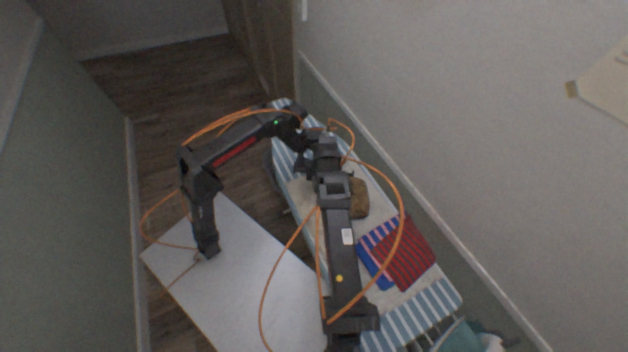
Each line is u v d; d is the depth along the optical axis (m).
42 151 1.109
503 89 0.469
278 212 1.793
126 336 1.186
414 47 0.624
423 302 0.707
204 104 2.476
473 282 0.730
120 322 1.182
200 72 2.800
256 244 0.847
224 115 2.389
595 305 0.455
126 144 2.012
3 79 1.049
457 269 0.775
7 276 0.775
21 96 1.110
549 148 0.434
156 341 1.325
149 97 2.518
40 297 0.852
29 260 0.863
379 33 0.722
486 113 0.515
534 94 0.426
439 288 0.731
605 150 0.369
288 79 1.712
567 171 0.422
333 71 1.062
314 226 0.834
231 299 0.746
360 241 0.778
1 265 0.770
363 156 1.085
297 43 1.321
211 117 2.367
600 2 0.324
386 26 0.687
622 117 0.341
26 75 1.182
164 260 0.808
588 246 0.432
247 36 2.379
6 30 1.175
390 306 0.698
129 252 1.475
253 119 0.578
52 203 1.054
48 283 0.900
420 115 0.688
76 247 1.092
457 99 0.565
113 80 2.671
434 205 0.768
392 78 0.739
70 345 0.892
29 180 0.986
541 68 0.405
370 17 0.733
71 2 2.488
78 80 1.651
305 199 0.895
